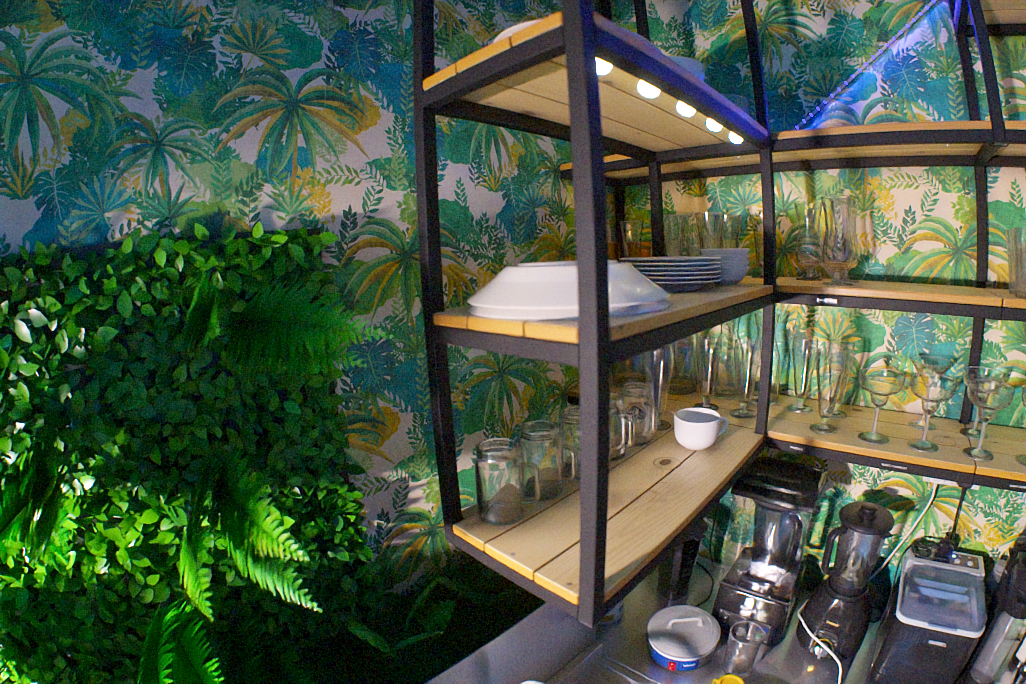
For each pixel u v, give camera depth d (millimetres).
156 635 539
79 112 528
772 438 1016
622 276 600
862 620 876
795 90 1100
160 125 638
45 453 439
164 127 644
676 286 836
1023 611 540
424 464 1119
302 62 808
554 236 1388
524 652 907
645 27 1052
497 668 849
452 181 1110
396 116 981
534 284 588
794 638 1037
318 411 895
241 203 769
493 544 675
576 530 702
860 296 830
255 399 796
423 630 984
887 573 1044
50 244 508
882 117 942
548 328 518
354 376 972
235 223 765
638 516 727
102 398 580
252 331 641
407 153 1013
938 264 905
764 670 951
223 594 720
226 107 719
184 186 688
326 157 879
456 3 1051
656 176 1116
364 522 1006
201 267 696
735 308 766
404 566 1091
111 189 594
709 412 1006
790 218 1192
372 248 978
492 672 839
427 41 622
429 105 627
